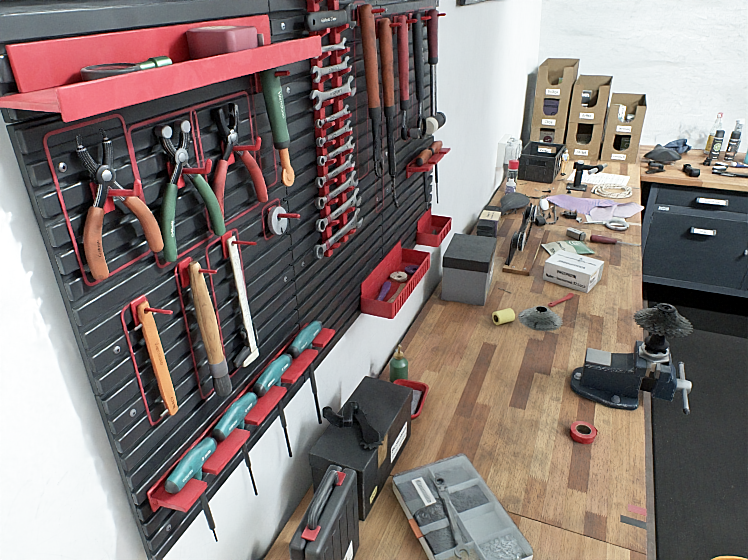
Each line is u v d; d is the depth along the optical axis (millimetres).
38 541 612
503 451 1326
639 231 2436
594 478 1251
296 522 1162
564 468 1277
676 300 3543
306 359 969
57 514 630
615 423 1402
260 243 872
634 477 1251
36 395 577
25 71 474
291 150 911
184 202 694
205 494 775
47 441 600
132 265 632
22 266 538
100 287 605
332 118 982
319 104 925
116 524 722
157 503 721
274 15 816
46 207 520
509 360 1637
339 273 1178
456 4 1737
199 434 808
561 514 1169
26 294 547
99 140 571
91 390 644
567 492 1218
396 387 1306
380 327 1587
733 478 2290
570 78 3198
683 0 3111
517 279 2071
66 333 599
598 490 1222
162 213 646
